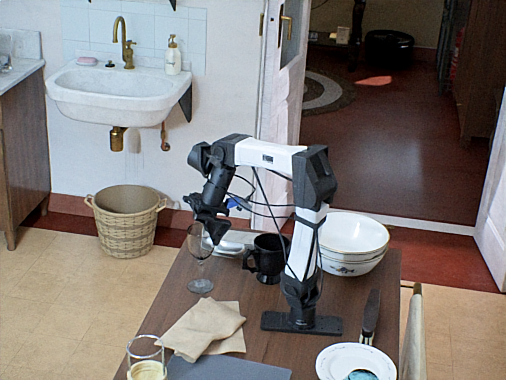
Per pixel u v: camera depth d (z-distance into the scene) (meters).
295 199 1.736
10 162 3.377
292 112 3.626
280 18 3.126
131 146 3.691
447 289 3.480
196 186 3.723
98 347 2.990
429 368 2.983
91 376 2.841
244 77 3.434
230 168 1.892
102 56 3.485
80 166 3.791
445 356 3.053
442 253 3.759
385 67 6.376
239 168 3.638
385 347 1.860
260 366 1.768
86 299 3.266
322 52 6.663
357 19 6.003
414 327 2.045
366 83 5.986
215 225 1.929
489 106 4.758
